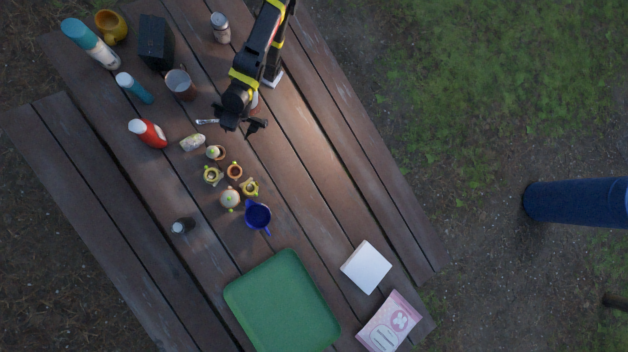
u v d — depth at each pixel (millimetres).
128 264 1244
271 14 685
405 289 1204
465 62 2256
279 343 1066
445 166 2152
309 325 1097
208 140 1054
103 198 1238
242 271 1053
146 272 1259
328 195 1150
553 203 2051
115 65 976
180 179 1036
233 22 1104
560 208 2009
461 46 2257
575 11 2569
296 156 1129
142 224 1267
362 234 1174
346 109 1534
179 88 1040
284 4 695
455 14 2262
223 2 1100
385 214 1549
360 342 1143
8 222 1503
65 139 1220
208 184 1044
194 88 1014
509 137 2314
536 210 2198
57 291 1530
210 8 1087
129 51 1010
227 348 1317
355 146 1533
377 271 1142
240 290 1045
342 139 1518
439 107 2173
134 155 993
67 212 1205
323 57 1522
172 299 1276
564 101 2475
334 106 1519
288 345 1073
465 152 2201
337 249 1145
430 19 2205
